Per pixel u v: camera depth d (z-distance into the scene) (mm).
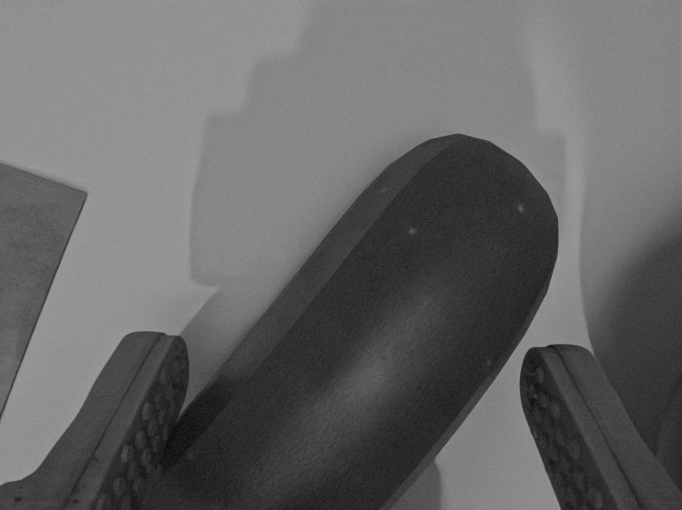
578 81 133
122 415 75
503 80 133
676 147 130
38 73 137
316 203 130
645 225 127
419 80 134
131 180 132
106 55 137
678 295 125
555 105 132
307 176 131
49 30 138
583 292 126
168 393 87
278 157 132
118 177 133
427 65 134
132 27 138
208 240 130
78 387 126
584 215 128
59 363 127
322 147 132
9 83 137
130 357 85
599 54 133
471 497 120
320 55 135
